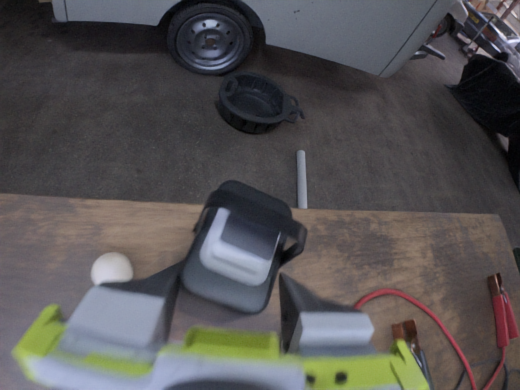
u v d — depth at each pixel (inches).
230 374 3.28
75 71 59.42
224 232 6.22
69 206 10.79
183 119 61.24
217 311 7.32
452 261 15.95
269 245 6.38
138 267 10.55
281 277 7.21
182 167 55.01
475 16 200.49
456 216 18.41
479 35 200.86
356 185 67.06
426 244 15.89
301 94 79.09
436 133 96.85
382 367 4.33
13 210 9.79
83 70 60.29
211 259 6.50
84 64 61.38
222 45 63.21
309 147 68.54
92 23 70.83
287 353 5.43
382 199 67.61
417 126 93.60
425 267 14.94
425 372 10.63
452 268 15.64
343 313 5.32
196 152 57.79
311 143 69.50
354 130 78.27
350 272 13.28
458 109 121.56
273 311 11.27
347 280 13.01
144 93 61.90
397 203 68.75
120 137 54.12
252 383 3.24
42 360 3.36
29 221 9.86
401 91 104.31
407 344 11.52
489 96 117.91
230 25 59.47
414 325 11.87
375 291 12.92
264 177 59.72
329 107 80.13
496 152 115.83
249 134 64.68
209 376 3.27
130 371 3.71
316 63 92.00
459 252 16.60
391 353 4.86
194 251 6.70
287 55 88.81
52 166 46.43
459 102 127.25
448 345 12.67
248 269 6.36
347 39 61.20
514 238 83.55
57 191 44.58
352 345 4.82
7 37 58.88
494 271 17.03
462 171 90.21
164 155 55.14
